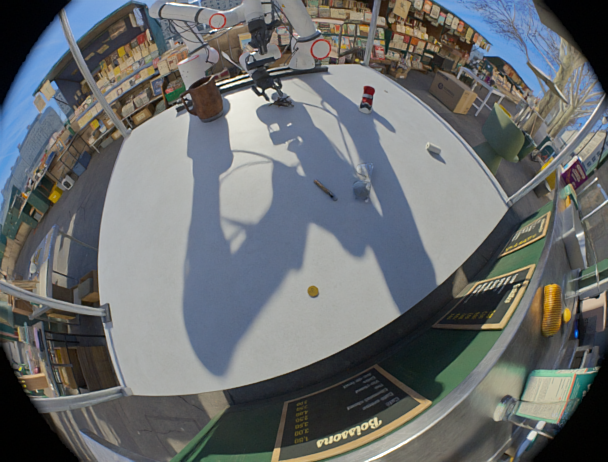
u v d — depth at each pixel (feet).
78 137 4.595
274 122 2.030
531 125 8.469
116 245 1.352
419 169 1.772
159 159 1.836
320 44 1.932
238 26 5.490
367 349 3.050
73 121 3.598
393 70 8.433
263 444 1.155
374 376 2.147
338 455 0.795
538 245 1.819
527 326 0.398
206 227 1.460
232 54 6.874
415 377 1.645
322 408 1.763
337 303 1.237
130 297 1.153
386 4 5.175
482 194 1.689
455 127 6.375
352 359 2.974
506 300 1.574
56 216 4.180
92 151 6.101
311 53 2.041
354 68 3.008
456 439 0.221
